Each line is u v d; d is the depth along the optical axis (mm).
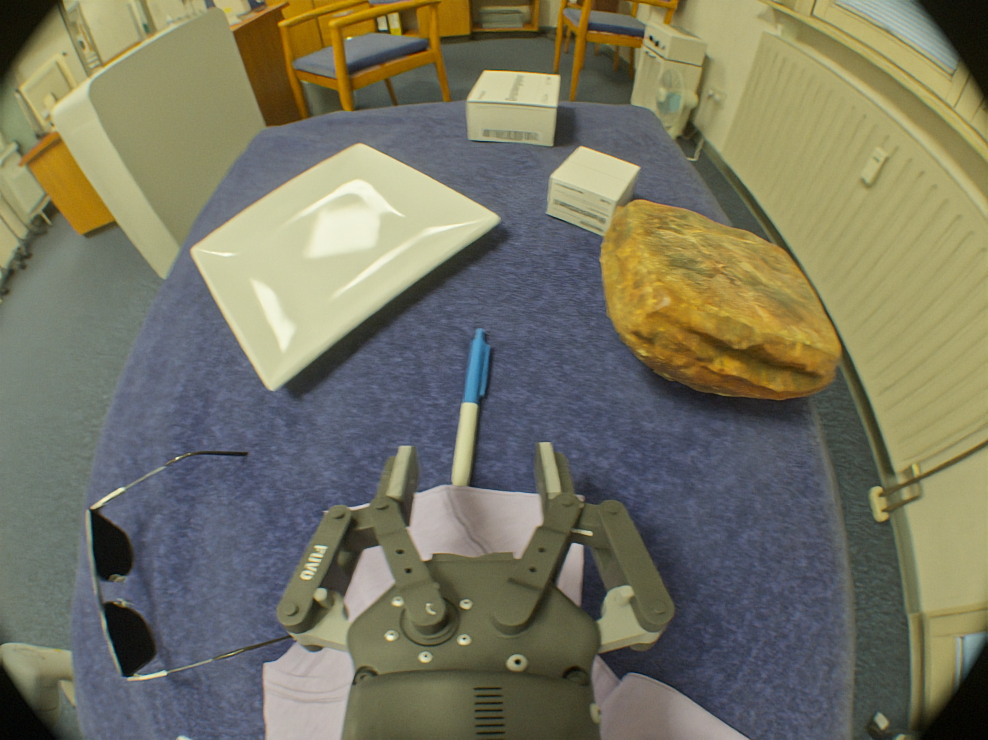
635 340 201
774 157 1041
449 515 229
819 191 877
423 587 115
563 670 95
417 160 430
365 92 2017
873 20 477
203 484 244
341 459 252
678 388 274
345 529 145
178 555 213
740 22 1028
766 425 258
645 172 415
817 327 186
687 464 248
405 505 168
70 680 195
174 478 241
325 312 305
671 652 188
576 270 334
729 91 1295
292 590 117
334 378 286
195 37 653
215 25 688
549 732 64
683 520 229
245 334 281
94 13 1807
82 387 1027
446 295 321
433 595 112
